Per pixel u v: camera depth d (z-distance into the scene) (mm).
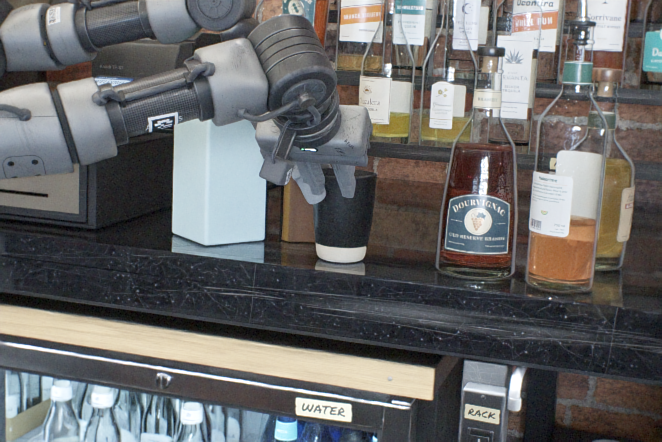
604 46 1579
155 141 1470
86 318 1377
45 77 2129
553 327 1112
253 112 926
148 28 1200
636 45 1798
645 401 1888
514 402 1148
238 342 1311
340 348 1295
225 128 1268
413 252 1308
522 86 1530
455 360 1368
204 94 903
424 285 1149
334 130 1020
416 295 1153
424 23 1667
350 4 1697
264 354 1302
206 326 1361
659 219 1651
